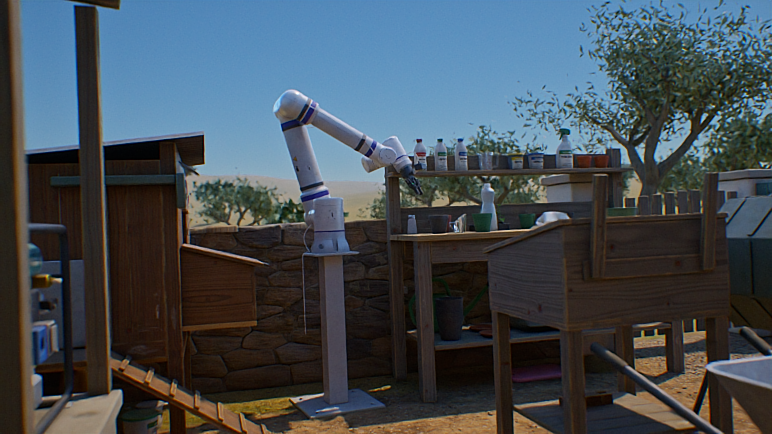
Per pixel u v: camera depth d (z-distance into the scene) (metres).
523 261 2.270
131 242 2.624
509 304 2.387
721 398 2.161
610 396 2.478
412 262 4.123
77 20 1.989
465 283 4.222
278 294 3.904
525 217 3.992
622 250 2.066
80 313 2.558
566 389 2.035
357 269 4.037
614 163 4.336
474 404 3.353
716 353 2.164
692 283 2.134
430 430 2.958
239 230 3.851
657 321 2.095
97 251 1.990
